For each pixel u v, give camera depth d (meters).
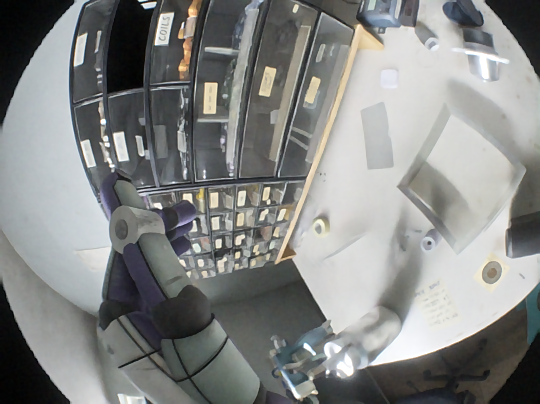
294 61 0.209
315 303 1.765
